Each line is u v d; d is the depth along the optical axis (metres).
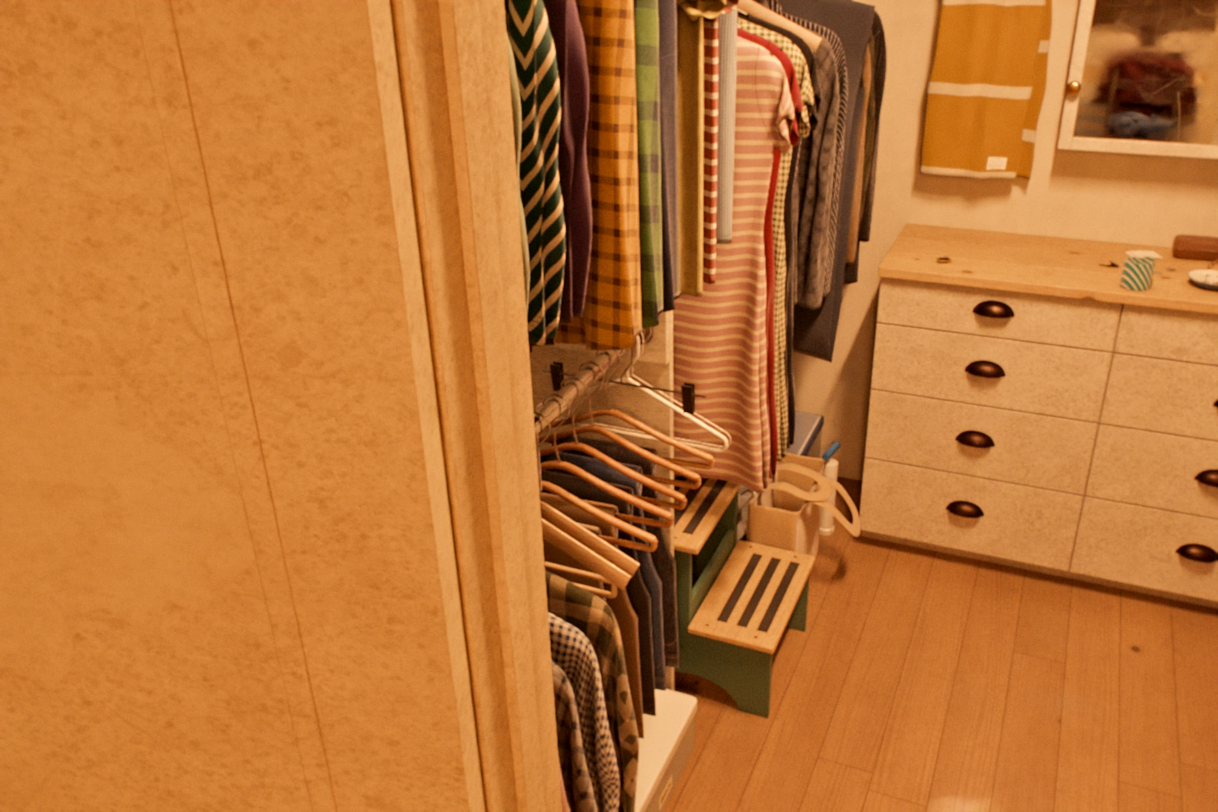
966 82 2.738
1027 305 2.621
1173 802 2.238
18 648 0.828
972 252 2.799
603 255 1.382
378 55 0.578
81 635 0.810
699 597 2.526
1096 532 2.800
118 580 0.778
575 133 1.153
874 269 3.156
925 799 2.266
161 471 0.725
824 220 2.414
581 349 2.140
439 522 0.723
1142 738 2.407
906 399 2.862
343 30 0.568
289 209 0.621
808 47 2.086
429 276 0.679
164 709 0.833
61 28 0.592
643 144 1.387
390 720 0.799
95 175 0.631
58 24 0.592
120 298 0.667
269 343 0.665
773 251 2.144
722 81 1.649
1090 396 2.652
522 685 0.884
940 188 2.976
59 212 0.646
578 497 1.898
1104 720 2.462
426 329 0.678
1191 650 2.674
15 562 0.786
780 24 2.189
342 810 0.854
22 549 0.779
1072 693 2.547
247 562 0.750
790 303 2.341
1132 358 2.571
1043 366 2.669
